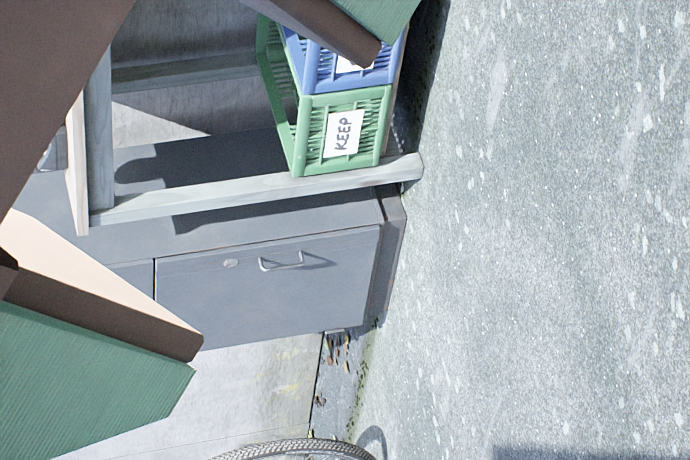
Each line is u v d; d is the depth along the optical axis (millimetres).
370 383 4932
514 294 3545
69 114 3612
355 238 4234
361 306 4500
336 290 4406
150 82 4139
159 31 4133
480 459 3969
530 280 3434
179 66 4156
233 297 4313
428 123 3962
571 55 3037
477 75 3564
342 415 5400
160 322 102
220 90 4365
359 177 4014
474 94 3603
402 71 4124
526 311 3487
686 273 2706
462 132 3723
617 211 2940
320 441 4668
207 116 4437
